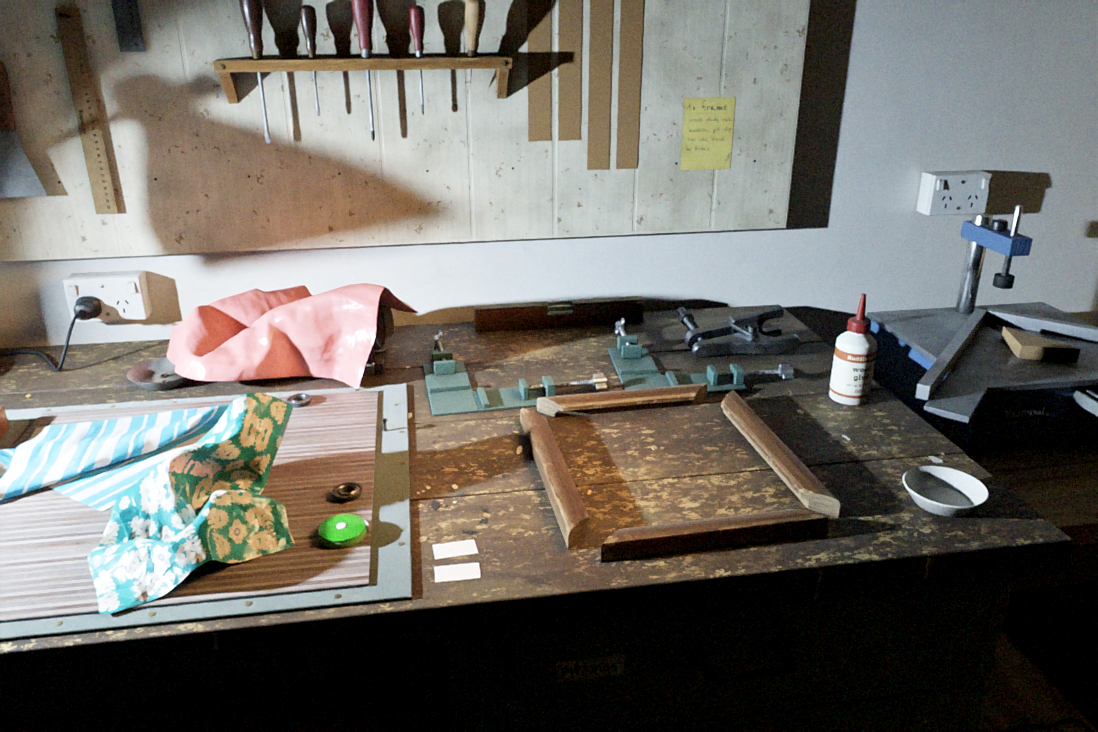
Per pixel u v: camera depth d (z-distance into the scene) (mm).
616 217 1495
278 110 1341
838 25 1466
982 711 1659
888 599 948
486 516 957
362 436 1117
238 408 964
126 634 780
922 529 932
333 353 1285
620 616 855
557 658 904
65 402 1230
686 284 1604
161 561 822
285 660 1181
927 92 1537
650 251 1568
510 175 1437
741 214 1530
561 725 941
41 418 1167
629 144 1449
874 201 1601
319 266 1480
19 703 1132
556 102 1404
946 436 1234
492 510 968
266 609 805
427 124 1385
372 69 1293
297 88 1333
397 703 1178
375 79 1347
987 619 989
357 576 846
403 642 825
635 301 1518
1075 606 1797
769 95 1456
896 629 967
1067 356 1361
